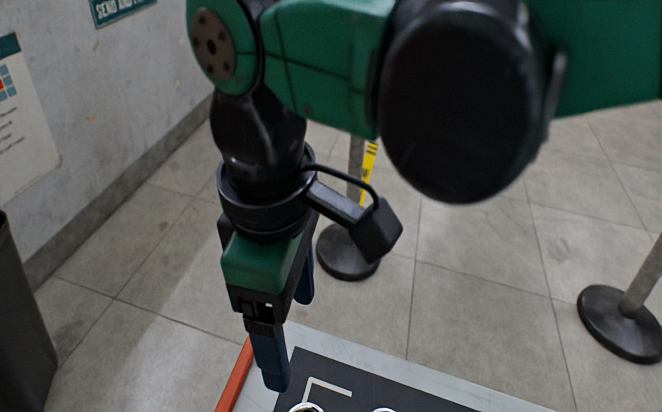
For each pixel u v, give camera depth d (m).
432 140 0.117
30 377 1.113
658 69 0.107
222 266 0.198
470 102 0.106
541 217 1.992
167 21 2.027
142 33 1.862
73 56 1.515
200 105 2.460
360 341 1.420
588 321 1.503
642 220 2.015
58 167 1.526
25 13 1.310
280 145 0.177
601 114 2.915
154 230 1.786
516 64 0.097
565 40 0.115
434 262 1.726
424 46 0.106
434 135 0.116
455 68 0.104
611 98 0.116
